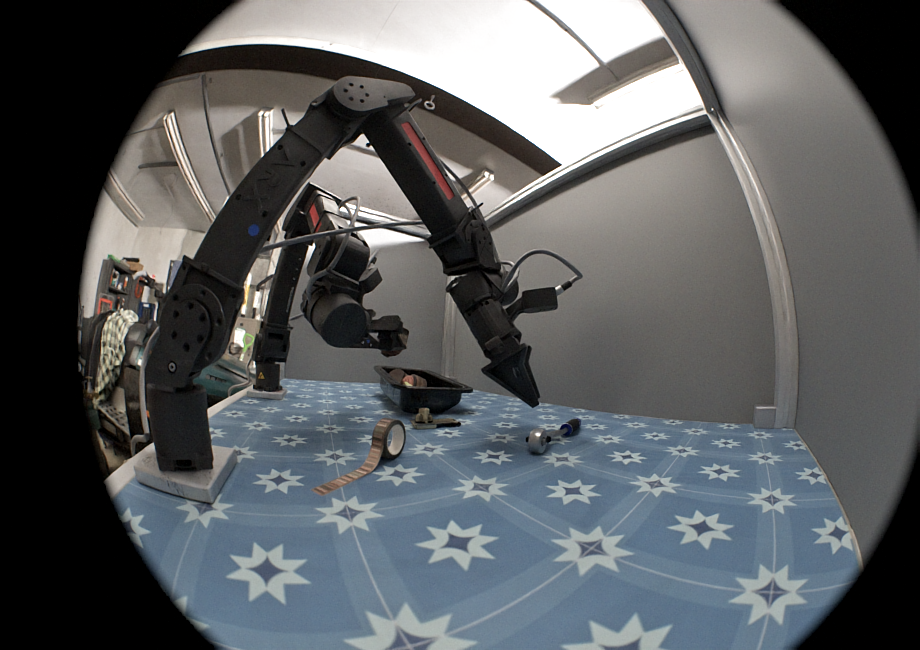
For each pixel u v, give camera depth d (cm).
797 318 22.9
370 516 13.0
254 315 241.8
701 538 9.4
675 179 44.1
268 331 37.5
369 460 21.1
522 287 81.4
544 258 75.0
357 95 16.1
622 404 51.9
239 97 58.2
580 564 9.9
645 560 9.1
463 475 22.0
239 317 219.6
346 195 231.8
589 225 63.0
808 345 18.3
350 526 11.3
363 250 31.1
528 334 77.2
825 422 10.9
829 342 11.7
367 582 7.1
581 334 62.6
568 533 13.0
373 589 6.8
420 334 106.4
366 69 83.0
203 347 9.2
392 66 88.1
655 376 46.9
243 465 12.8
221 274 10.5
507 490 19.4
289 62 53.0
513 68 104.6
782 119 8.3
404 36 72.2
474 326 34.6
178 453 5.8
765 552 5.5
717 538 8.8
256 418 25.0
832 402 10.0
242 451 14.9
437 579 8.5
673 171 44.2
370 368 91.5
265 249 18.1
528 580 8.9
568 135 162.6
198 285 8.7
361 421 36.5
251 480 11.4
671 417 43.0
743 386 32.7
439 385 63.1
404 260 103.0
